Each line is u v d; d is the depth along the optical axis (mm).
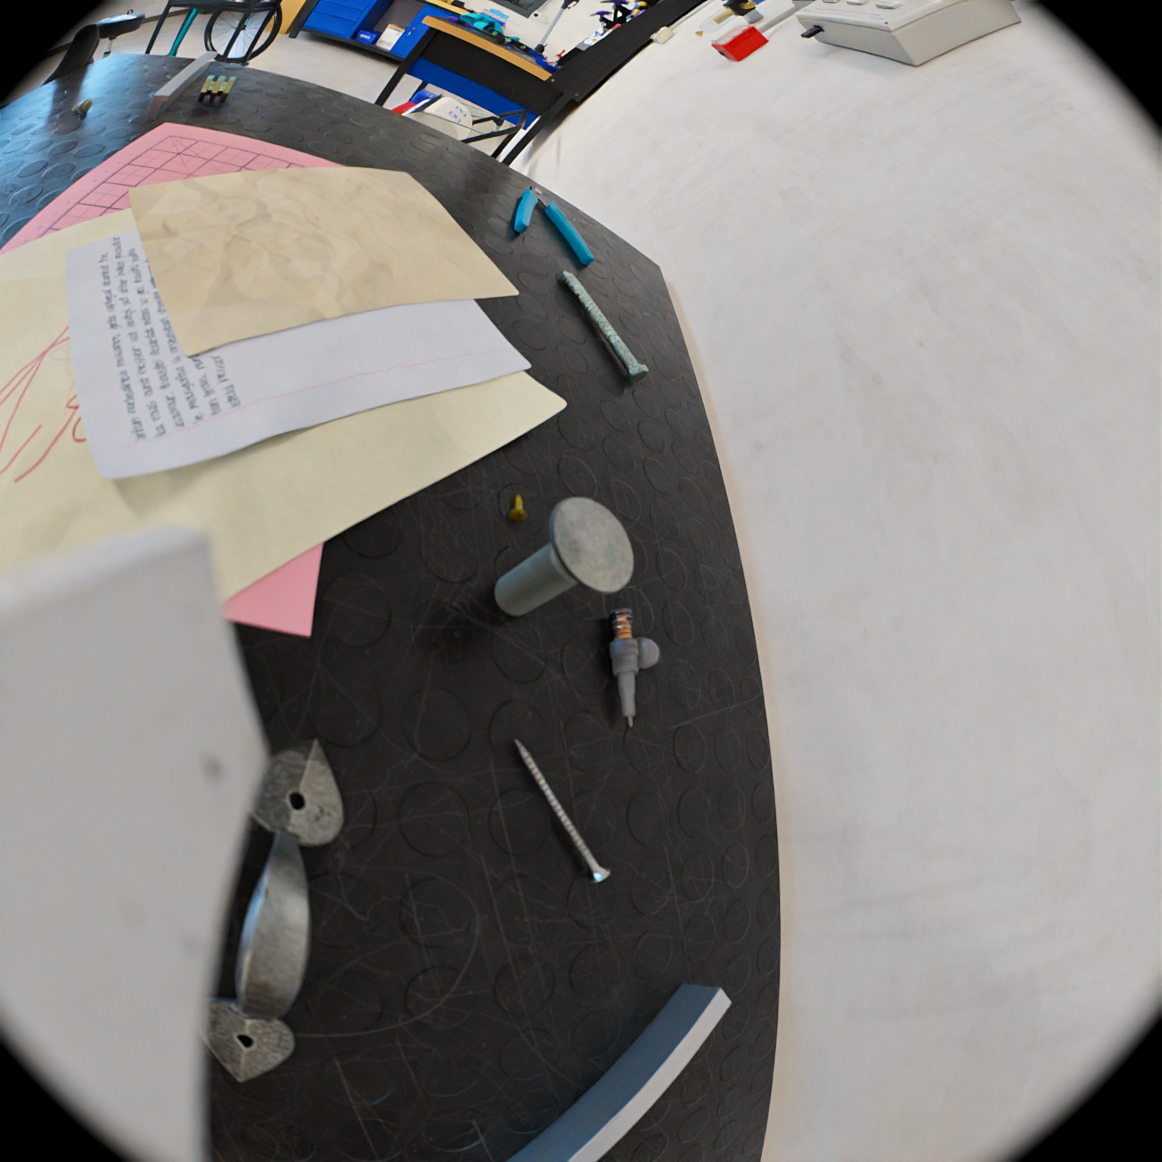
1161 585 106
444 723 154
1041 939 103
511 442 224
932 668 217
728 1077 147
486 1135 84
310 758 119
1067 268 150
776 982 195
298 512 144
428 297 222
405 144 286
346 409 169
